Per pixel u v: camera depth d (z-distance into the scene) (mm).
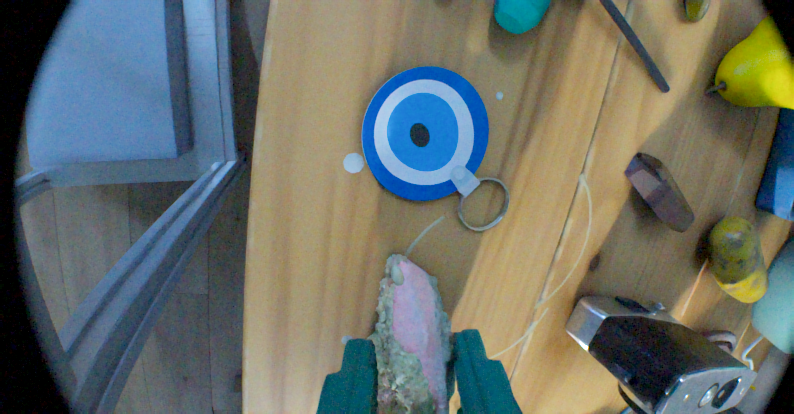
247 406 168
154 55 493
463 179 159
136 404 921
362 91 137
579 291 215
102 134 502
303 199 144
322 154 140
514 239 185
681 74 186
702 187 224
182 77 577
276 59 124
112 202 748
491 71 151
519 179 174
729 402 181
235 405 840
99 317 215
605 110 177
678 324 216
